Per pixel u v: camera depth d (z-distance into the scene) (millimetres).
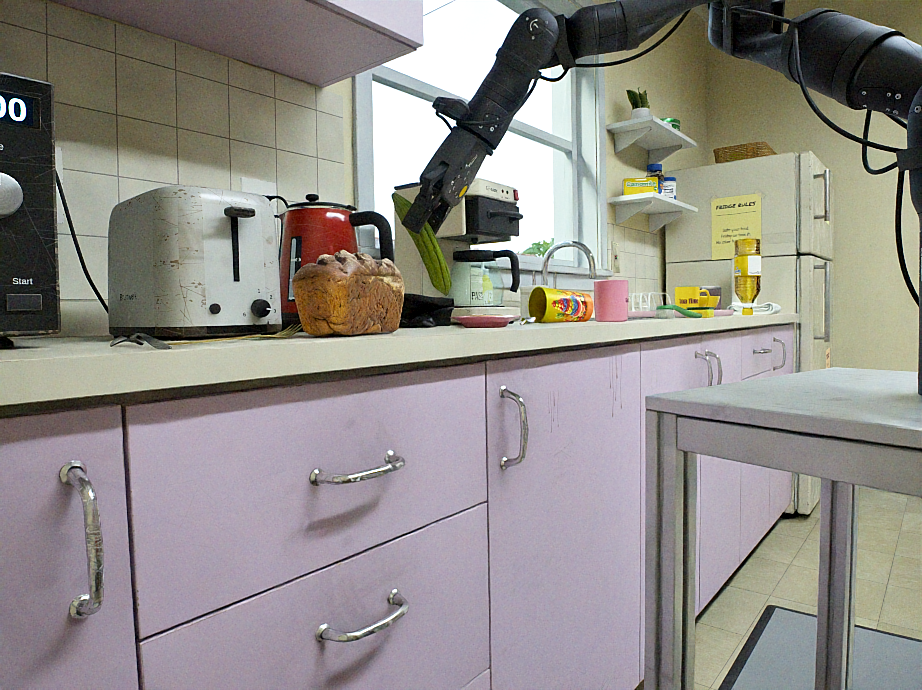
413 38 1162
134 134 1069
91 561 448
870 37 679
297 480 641
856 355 3072
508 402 938
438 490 815
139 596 515
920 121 599
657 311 1567
